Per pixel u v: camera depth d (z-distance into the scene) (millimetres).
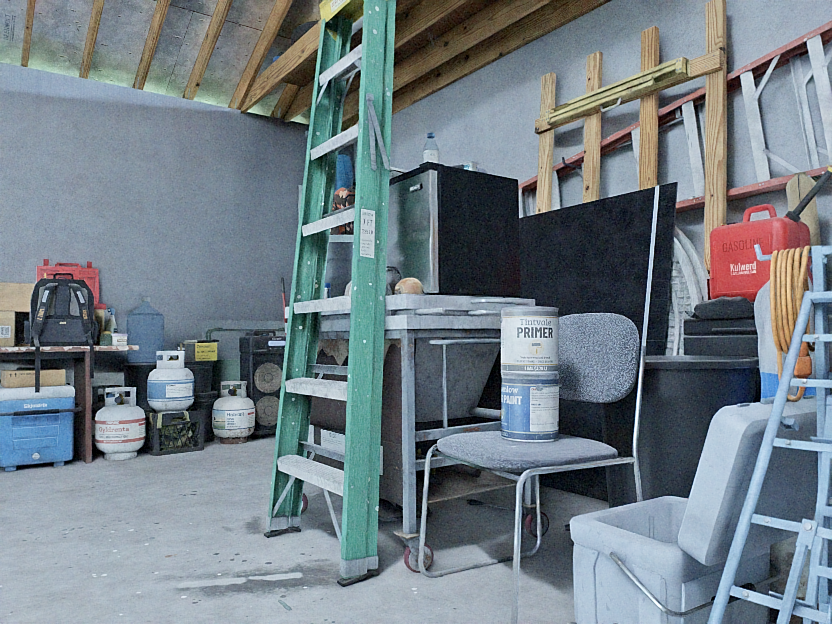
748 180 2943
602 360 1875
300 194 5626
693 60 2949
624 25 3520
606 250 3135
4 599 1775
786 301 1229
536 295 3481
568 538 2326
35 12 4210
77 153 4564
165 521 2587
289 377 2435
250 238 5355
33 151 4389
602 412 2155
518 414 1748
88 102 4618
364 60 2147
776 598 911
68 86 4538
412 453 2005
